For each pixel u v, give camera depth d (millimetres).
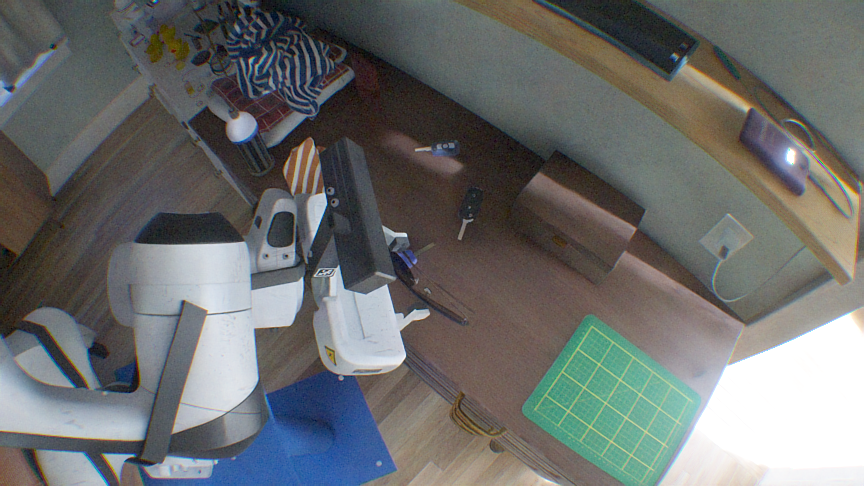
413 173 856
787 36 328
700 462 1313
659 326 713
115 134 2100
